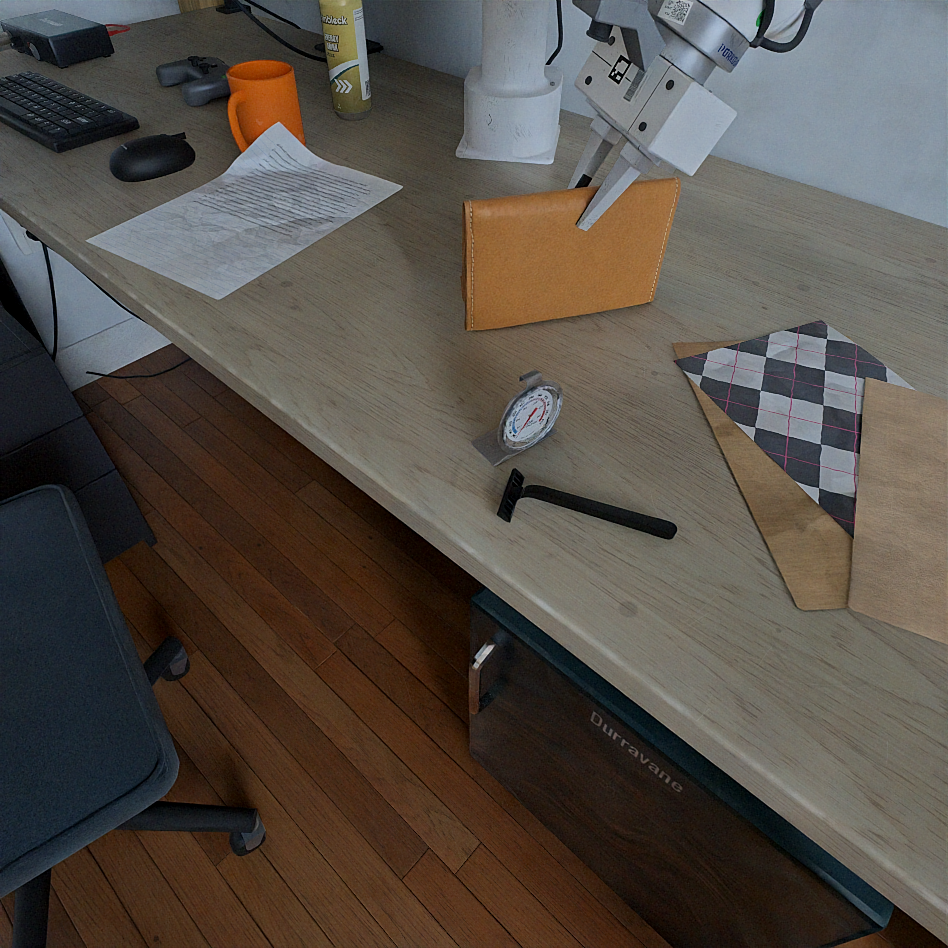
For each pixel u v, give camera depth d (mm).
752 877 602
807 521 450
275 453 1526
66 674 669
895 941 898
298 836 983
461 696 1131
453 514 454
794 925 597
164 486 1456
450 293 643
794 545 435
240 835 940
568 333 599
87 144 881
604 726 642
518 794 973
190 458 1516
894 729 354
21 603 729
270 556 1329
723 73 843
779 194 792
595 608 404
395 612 1243
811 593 409
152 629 1217
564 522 450
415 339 592
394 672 1161
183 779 1038
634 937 900
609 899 930
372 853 968
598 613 402
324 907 923
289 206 766
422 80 1071
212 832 987
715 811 581
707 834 616
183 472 1485
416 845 976
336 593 1271
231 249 698
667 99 446
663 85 449
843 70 755
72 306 1582
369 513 1406
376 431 510
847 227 737
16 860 564
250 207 763
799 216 754
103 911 919
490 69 806
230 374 567
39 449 1041
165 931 903
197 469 1492
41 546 775
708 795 574
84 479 1128
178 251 695
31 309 1518
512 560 428
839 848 329
